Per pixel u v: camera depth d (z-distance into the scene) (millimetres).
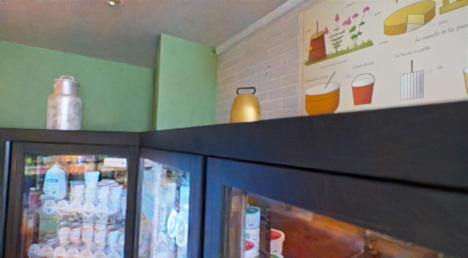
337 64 1128
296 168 304
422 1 856
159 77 1873
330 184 244
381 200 203
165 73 1899
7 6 1577
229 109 1939
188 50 2005
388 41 944
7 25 1850
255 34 1696
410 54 878
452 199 165
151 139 862
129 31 1879
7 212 1147
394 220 194
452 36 781
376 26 986
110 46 2197
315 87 1228
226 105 1982
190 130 564
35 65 2272
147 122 2801
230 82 1948
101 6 1538
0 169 1139
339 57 1121
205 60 2086
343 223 237
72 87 1426
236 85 1870
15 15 1692
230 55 1969
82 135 1102
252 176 353
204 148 497
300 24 1336
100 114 2548
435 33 819
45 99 2306
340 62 1116
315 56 1238
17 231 1113
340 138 240
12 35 2031
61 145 1109
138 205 983
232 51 1946
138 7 1535
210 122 2099
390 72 932
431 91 820
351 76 1067
